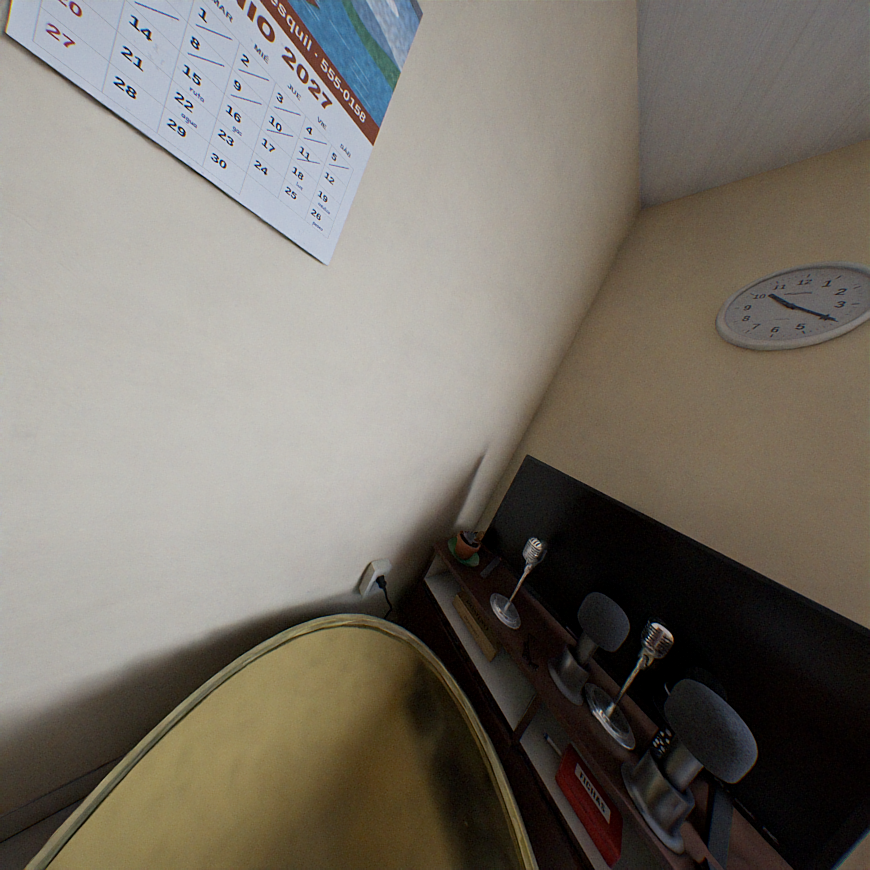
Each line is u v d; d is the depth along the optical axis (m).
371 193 0.383
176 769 0.321
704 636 0.454
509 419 0.963
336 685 0.474
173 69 0.232
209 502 0.405
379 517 0.692
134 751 0.312
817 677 0.368
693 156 0.773
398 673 0.540
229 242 0.307
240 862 0.284
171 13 0.221
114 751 0.462
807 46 0.533
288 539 0.529
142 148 0.244
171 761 0.325
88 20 0.201
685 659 0.463
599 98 0.614
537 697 0.509
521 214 0.596
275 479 0.460
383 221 0.409
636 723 0.505
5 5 0.186
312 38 0.278
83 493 0.310
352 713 0.446
